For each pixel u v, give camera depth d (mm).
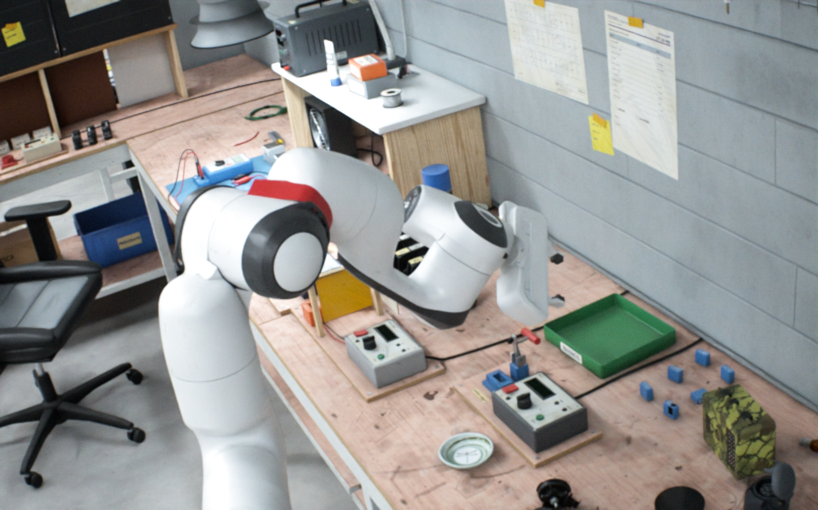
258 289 1093
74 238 4348
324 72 2875
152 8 3779
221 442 1239
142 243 4052
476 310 2160
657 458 1632
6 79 3602
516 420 1709
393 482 1686
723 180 1729
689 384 1802
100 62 3913
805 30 1411
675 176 1858
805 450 1575
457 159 2513
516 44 2246
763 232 1670
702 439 1655
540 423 1673
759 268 1711
